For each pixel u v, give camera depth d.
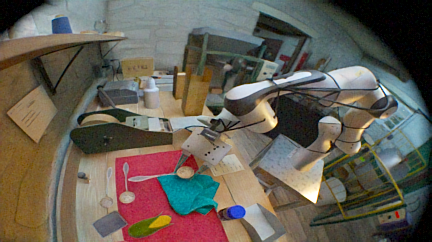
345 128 0.391
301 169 0.664
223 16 0.803
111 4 0.453
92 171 0.501
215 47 0.936
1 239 0.086
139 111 0.790
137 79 1.026
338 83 0.168
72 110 0.524
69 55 0.377
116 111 0.494
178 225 0.409
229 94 0.280
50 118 0.345
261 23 2.228
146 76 1.258
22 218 0.170
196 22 0.873
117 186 0.472
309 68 1.436
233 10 0.717
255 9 0.668
